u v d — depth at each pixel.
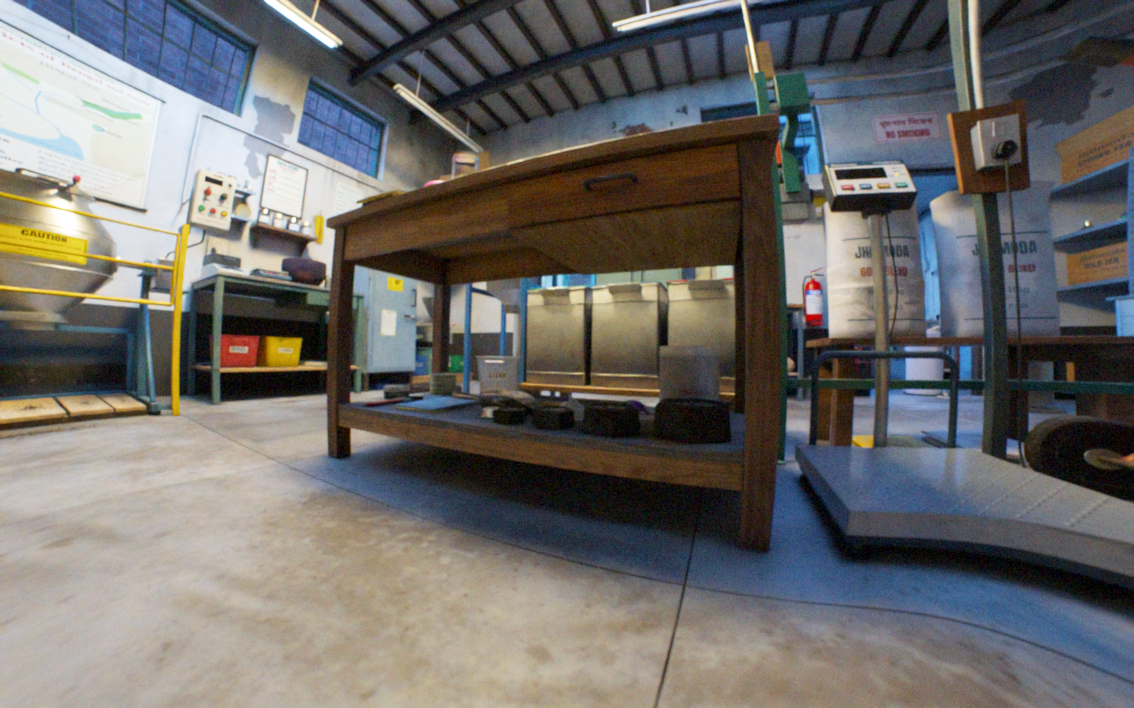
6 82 1.427
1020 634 0.331
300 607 0.399
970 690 0.273
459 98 3.666
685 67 3.272
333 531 0.623
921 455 0.755
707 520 0.722
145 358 1.575
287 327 2.813
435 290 1.557
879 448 0.857
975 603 0.371
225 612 0.359
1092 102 2.120
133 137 1.728
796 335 3.021
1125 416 0.787
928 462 0.696
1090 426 0.659
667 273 3.116
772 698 0.283
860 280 1.152
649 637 0.394
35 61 1.480
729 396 1.180
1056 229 2.149
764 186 0.602
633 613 0.442
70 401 1.329
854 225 1.177
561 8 2.638
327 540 0.587
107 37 2.371
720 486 0.624
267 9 2.337
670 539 0.648
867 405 2.249
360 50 2.966
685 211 0.679
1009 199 0.713
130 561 0.421
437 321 1.545
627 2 2.549
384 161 3.692
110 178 1.653
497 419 0.881
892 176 0.884
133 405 1.337
